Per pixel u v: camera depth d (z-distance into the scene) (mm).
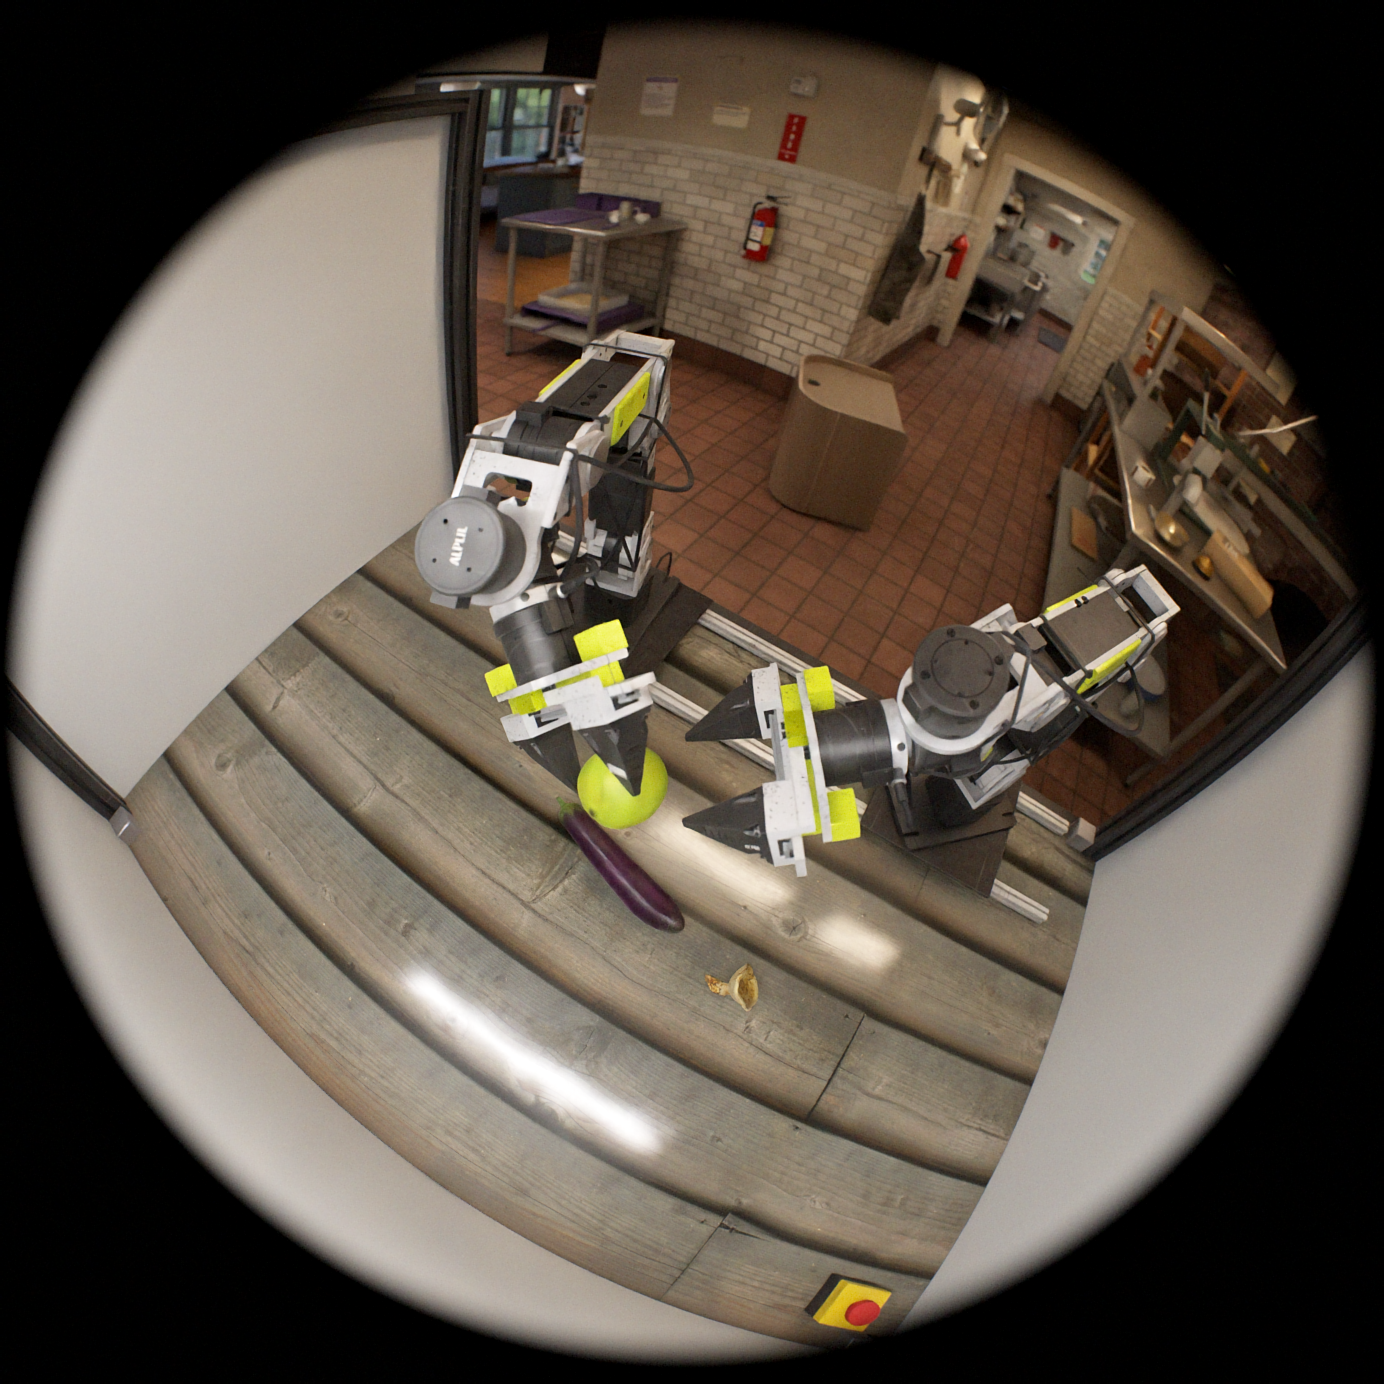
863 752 418
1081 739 2014
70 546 403
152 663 611
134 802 627
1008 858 832
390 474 902
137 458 448
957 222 3164
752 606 2097
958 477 2955
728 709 494
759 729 495
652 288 2963
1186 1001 441
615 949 683
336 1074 515
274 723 762
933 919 760
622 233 2218
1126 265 2922
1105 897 756
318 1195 264
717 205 2398
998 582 2462
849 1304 385
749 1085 604
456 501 338
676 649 960
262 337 522
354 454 803
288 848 665
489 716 838
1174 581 2699
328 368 655
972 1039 659
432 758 785
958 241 3219
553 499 382
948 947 738
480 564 342
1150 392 1674
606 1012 636
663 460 2534
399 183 523
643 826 783
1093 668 422
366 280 607
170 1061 264
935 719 359
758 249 2400
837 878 780
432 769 775
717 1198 511
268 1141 286
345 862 675
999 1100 605
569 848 749
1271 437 1895
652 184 2437
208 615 684
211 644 713
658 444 2606
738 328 2913
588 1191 497
